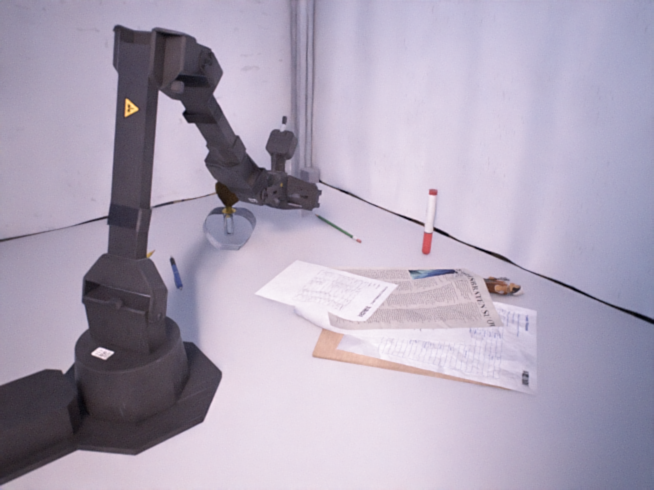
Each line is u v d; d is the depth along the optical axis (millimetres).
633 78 817
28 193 1090
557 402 702
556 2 883
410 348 793
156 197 1283
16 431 566
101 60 1098
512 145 1012
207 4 1203
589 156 901
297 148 1447
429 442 633
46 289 921
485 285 921
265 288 944
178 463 594
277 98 1398
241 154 802
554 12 890
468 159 1088
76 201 1158
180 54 588
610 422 671
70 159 1121
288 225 1200
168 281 958
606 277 925
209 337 809
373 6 1176
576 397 711
